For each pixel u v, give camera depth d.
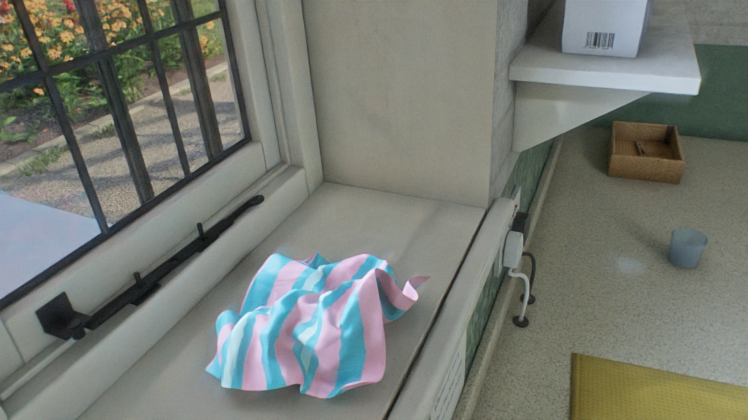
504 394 0.779
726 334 0.851
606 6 0.662
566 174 1.333
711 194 1.213
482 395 0.780
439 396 0.605
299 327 0.460
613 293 0.949
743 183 1.246
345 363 0.446
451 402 0.675
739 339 0.841
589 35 0.687
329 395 0.454
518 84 0.751
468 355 0.741
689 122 1.473
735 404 0.739
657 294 0.940
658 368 0.802
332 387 0.463
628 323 0.884
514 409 0.756
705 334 0.854
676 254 1.033
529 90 0.749
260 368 0.451
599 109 0.722
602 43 0.685
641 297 0.936
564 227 1.135
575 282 0.981
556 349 0.846
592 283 0.975
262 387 0.449
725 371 0.790
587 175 1.322
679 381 0.777
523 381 0.797
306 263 0.584
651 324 0.879
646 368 0.801
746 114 1.407
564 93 0.731
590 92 0.716
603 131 1.539
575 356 0.827
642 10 0.646
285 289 0.538
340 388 0.460
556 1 1.010
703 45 1.372
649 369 0.799
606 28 0.674
